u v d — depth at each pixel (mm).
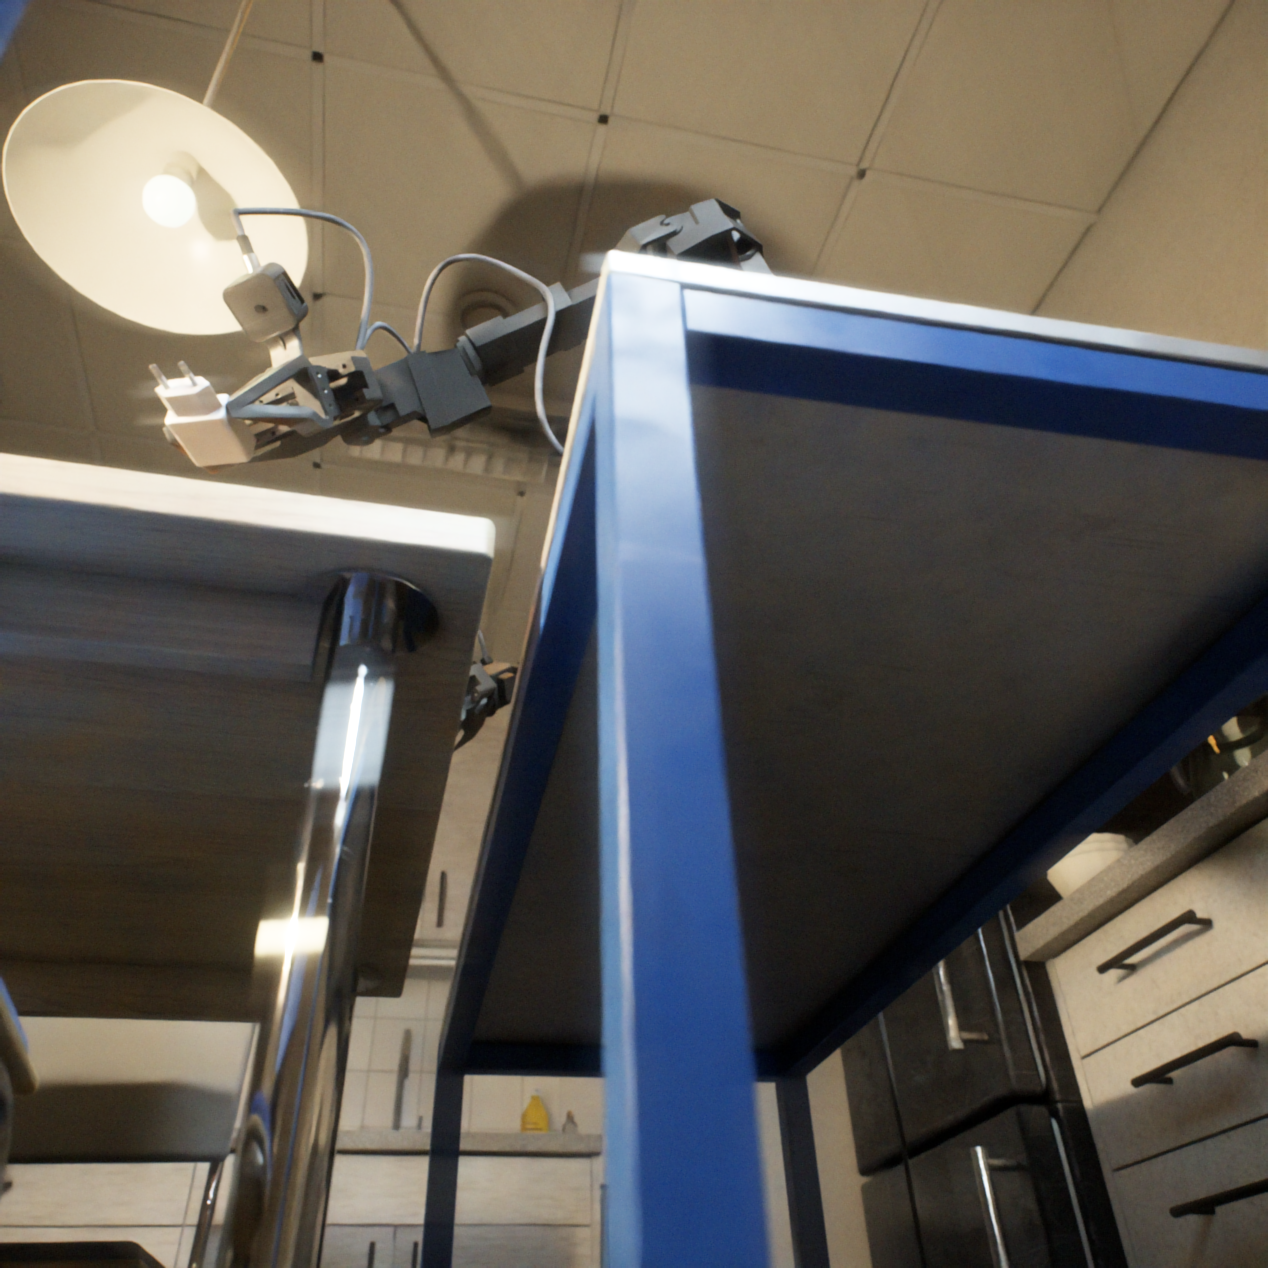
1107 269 2669
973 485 600
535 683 685
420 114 2472
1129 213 2612
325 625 685
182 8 2284
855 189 2647
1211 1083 1332
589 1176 2635
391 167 2570
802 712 781
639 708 344
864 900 1055
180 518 610
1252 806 1280
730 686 752
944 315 514
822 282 2856
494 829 846
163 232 1493
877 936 1130
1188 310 2364
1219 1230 1296
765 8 2315
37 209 1382
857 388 500
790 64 2408
